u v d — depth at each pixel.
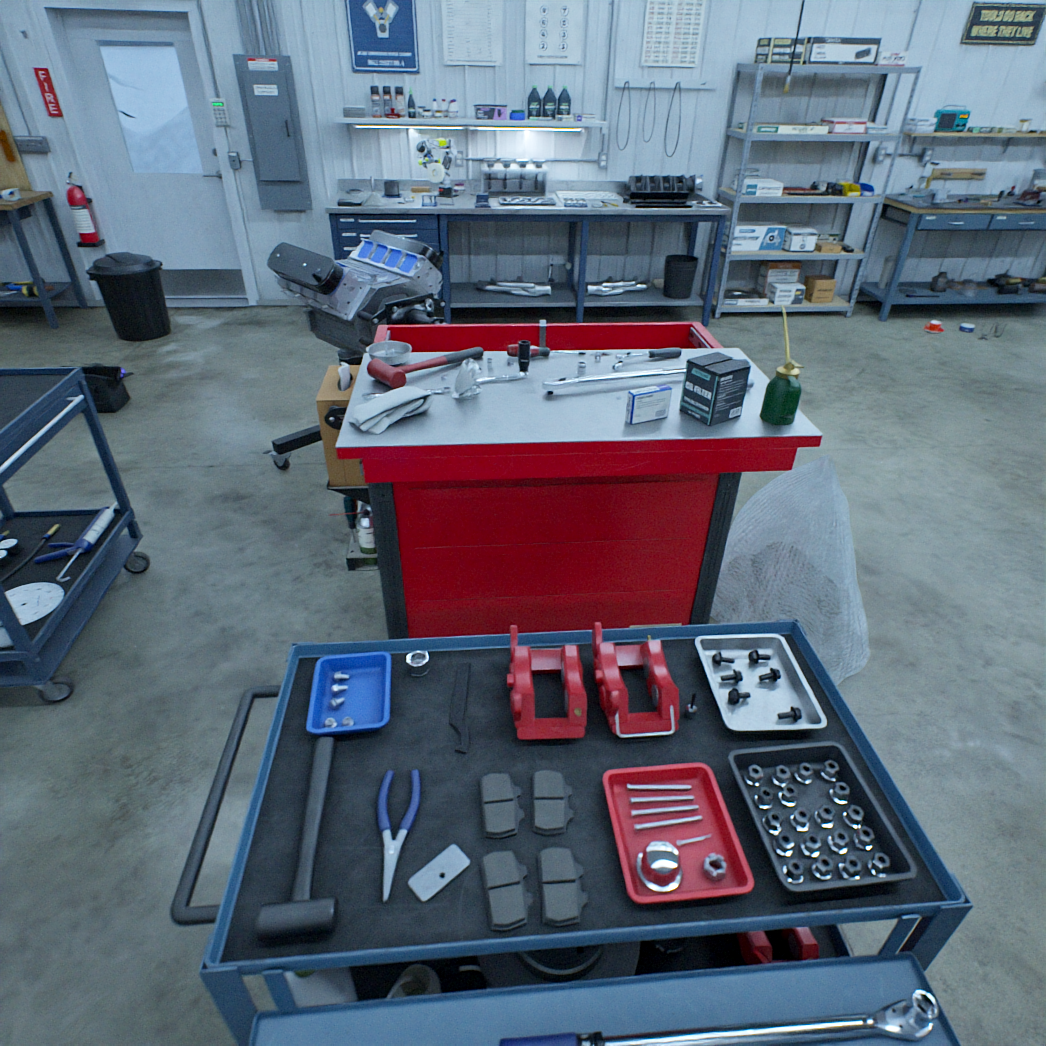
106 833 1.923
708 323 5.801
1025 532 3.263
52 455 3.701
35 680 2.166
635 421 1.489
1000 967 1.682
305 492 3.438
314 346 5.163
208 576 2.872
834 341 5.478
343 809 1.010
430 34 5.028
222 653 2.506
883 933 1.741
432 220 5.046
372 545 2.102
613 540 2.016
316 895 0.906
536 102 5.219
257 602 2.742
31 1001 1.583
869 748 1.094
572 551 2.022
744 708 1.181
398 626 2.116
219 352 5.020
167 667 2.444
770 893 0.920
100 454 2.596
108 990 1.604
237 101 5.152
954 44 5.359
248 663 2.467
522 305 5.519
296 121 5.163
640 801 1.020
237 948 0.851
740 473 1.914
